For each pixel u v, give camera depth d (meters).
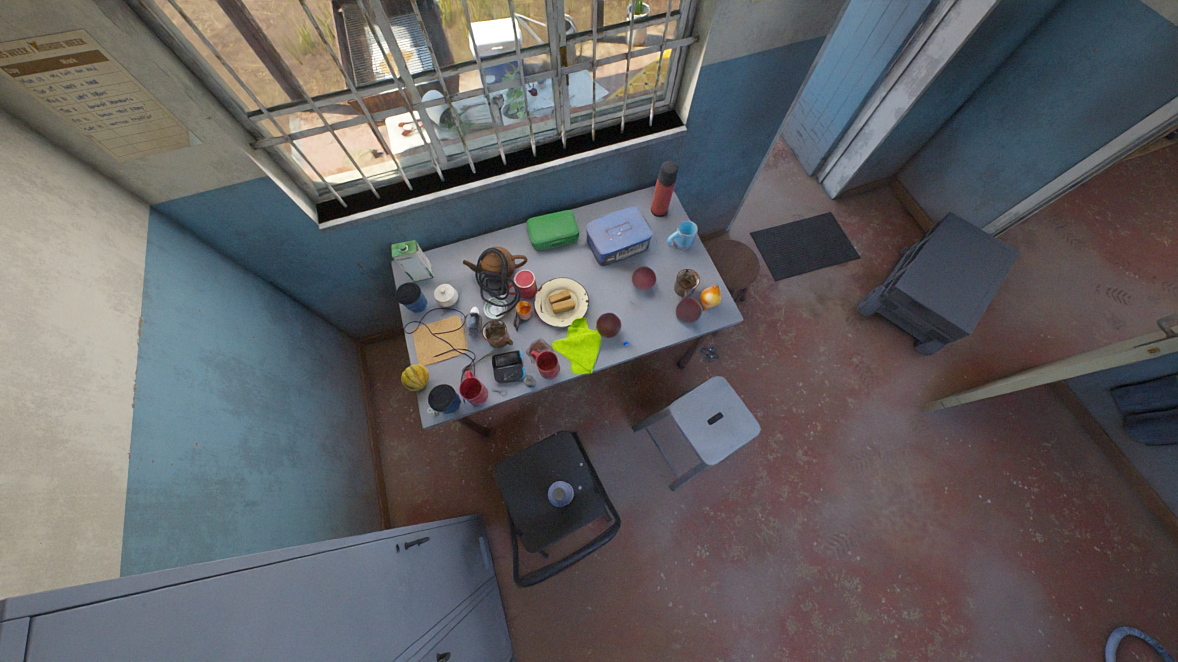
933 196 2.553
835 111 2.478
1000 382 1.915
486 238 1.770
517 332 1.599
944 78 1.988
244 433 1.307
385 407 2.242
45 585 0.742
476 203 1.679
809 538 1.983
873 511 2.027
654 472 2.104
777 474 2.096
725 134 1.816
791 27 1.434
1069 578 1.913
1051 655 1.801
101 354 0.961
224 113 1.147
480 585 1.643
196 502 1.075
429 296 1.663
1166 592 1.889
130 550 0.891
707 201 2.257
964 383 2.274
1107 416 2.072
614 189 1.896
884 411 2.217
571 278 1.691
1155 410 1.881
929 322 2.112
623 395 2.259
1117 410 2.027
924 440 2.157
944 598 1.885
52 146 1.003
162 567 0.943
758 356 2.342
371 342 2.372
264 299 1.625
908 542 1.974
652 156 1.783
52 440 0.819
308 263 1.662
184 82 1.020
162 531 0.969
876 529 1.996
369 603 0.893
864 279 2.530
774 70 1.582
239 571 0.622
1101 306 2.450
